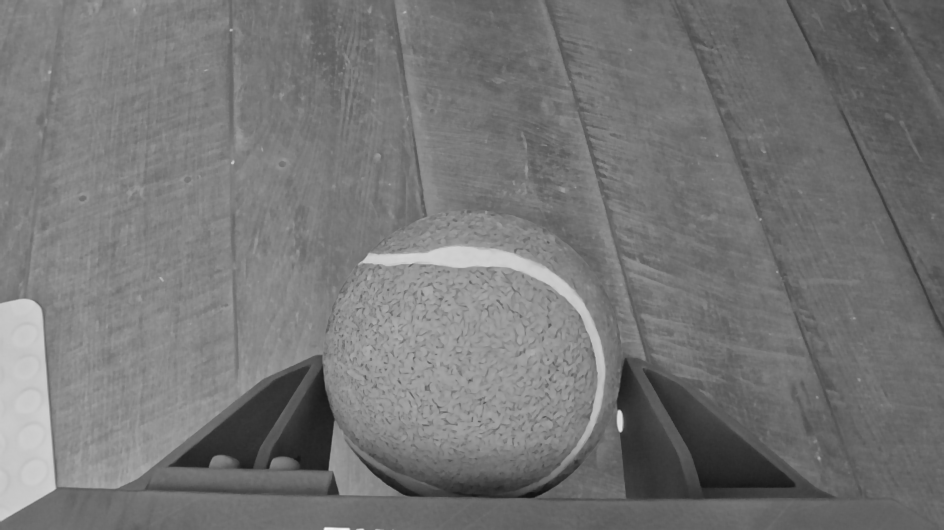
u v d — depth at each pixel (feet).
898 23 2.503
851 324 1.884
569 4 2.252
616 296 1.803
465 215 0.424
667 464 0.345
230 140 1.822
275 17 2.030
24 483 1.380
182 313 1.599
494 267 0.373
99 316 1.564
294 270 1.691
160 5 1.984
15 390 1.455
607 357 0.394
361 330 0.379
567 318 0.373
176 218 1.700
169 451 1.463
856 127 2.223
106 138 1.766
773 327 1.839
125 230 1.665
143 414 1.487
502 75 2.070
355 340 0.381
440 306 0.360
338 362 0.393
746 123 2.148
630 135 2.049
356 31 2.056
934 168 2.203
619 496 1.576
